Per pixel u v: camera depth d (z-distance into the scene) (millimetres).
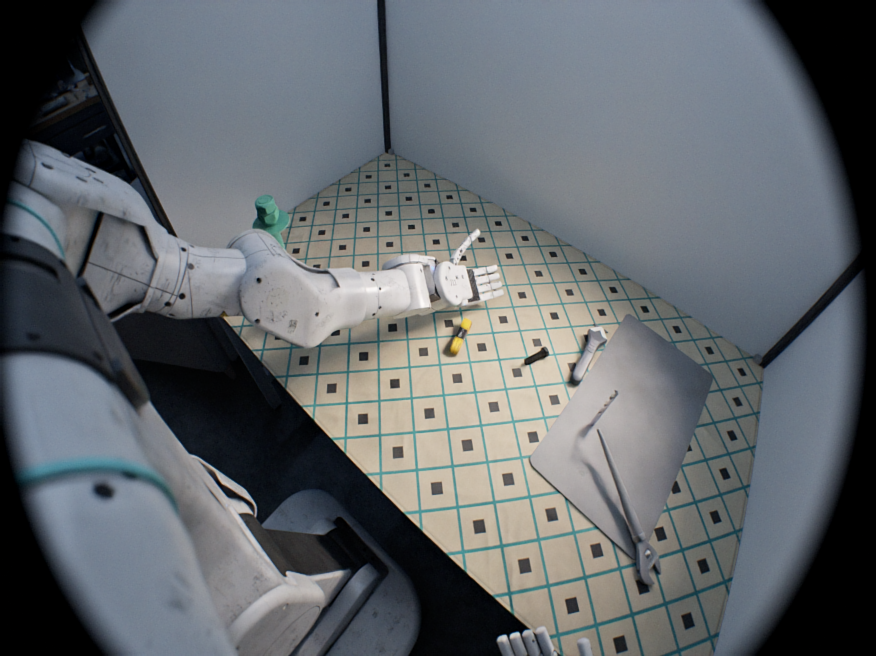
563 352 877
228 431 1475
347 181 1299
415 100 1208
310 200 1225
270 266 421
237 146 932
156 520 109
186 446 1421
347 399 787
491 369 843
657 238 917
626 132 826
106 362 157
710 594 555
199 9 685
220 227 1005
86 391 128
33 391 107
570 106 884
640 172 856
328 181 1269
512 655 421
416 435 743
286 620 377
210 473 473
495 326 919
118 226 307
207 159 879
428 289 708
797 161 601
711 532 622
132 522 100
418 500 666
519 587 579
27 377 109
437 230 1140
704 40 610
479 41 941
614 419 767
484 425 760
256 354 846
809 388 621
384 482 684
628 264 1020
